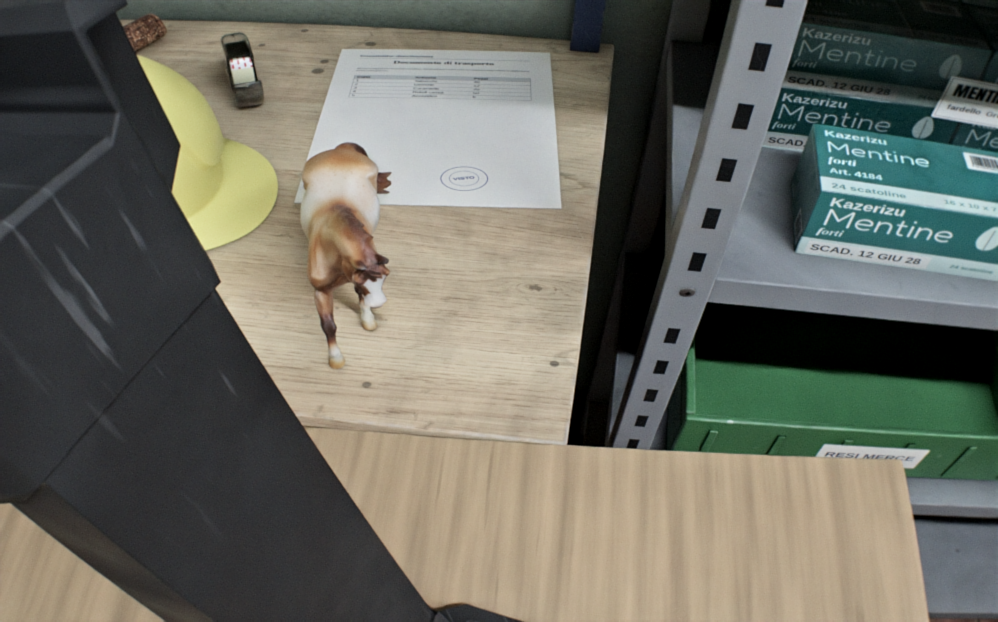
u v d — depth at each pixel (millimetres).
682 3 886
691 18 900
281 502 151
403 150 827
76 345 104
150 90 134
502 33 1007
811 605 472
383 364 643
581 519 516
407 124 858
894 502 523
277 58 953
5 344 94
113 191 105
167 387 121
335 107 879
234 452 137
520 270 716
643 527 512
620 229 1250
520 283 706
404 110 876
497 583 484
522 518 516
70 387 104
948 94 702
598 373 1455
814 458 548
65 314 101
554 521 514
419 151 826
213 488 133
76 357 104
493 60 952
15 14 97
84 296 104
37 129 108
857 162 655
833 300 663
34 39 97
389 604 197
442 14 994
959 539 1318
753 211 719
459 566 491
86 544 124
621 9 959
